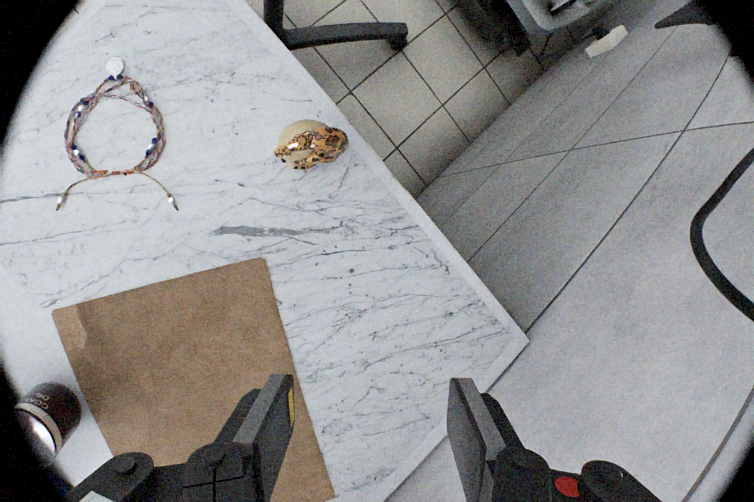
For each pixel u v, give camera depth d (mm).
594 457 223
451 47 1057
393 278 285
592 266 359
